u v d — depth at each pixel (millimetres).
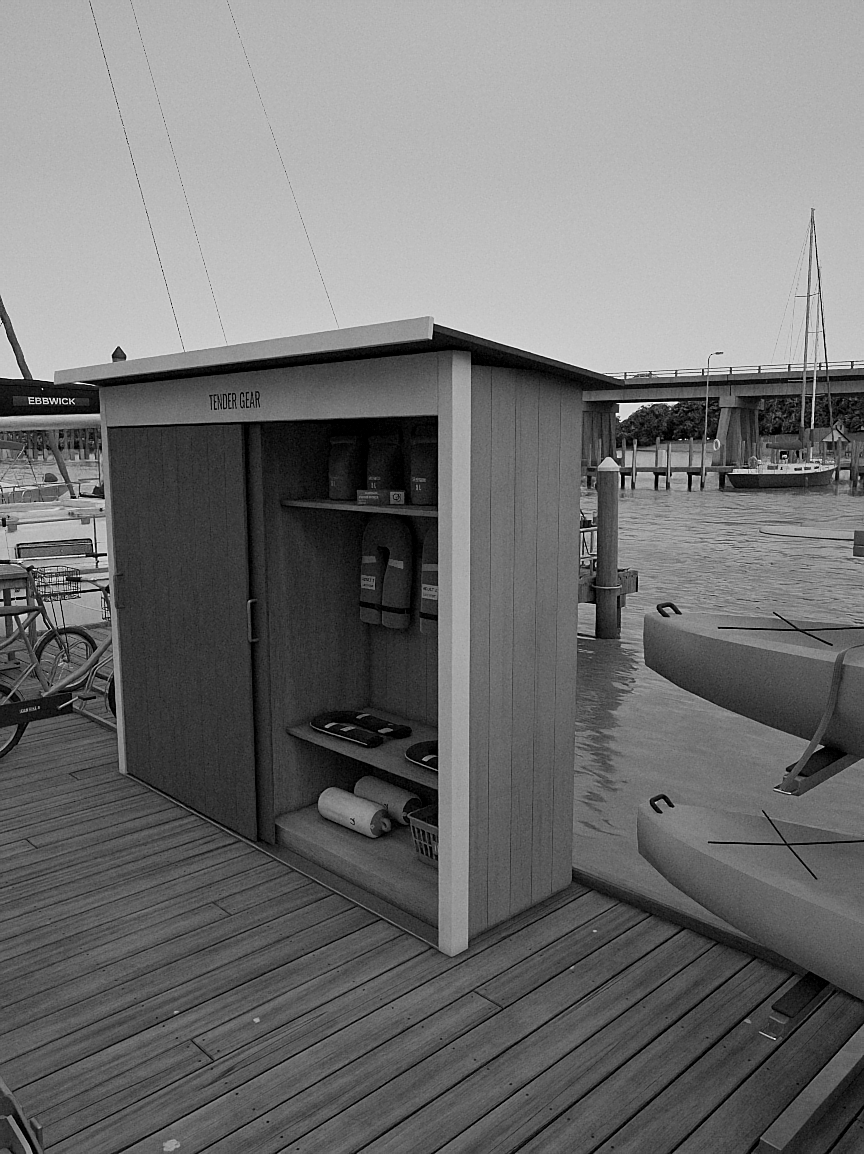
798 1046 2847
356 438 4152
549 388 3432
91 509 10735
